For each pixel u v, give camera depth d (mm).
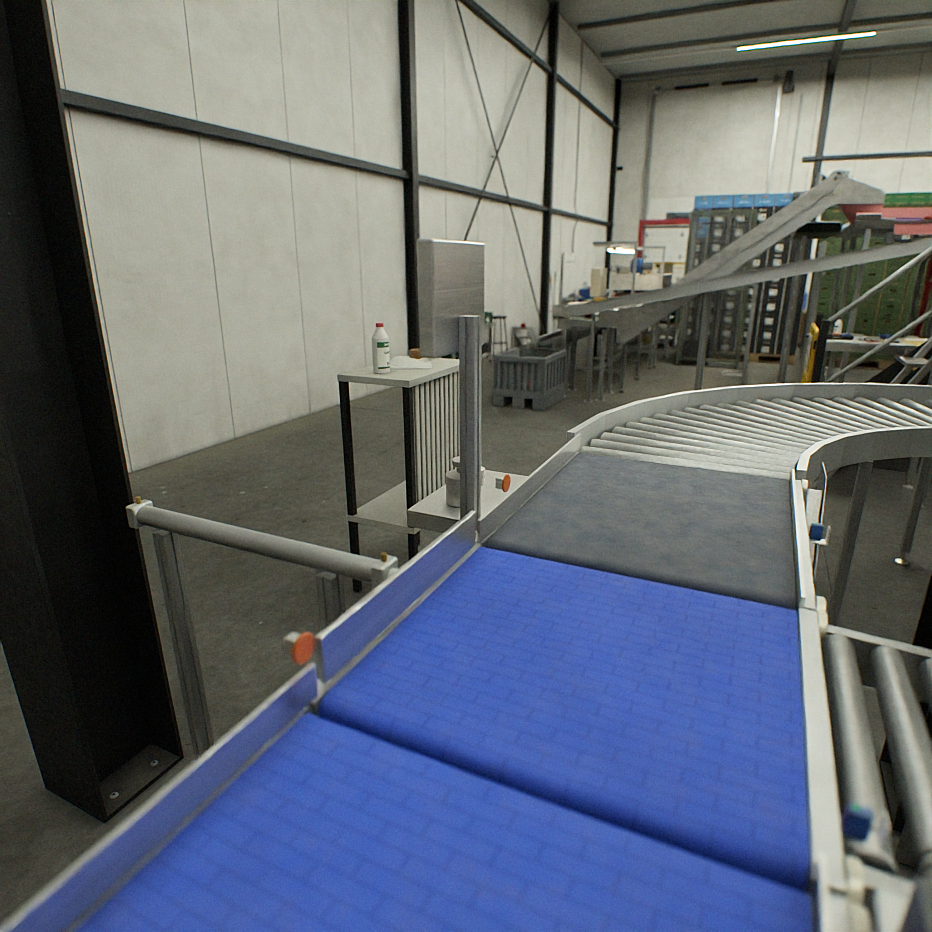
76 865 581
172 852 662
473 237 9333
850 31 11904
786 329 7973
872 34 12028
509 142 10046
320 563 1203
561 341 7272
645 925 588
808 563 1318
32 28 1312
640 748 809
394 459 4943
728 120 14837
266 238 5561
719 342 9909
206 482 4427
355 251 6769
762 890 620
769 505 1627
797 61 13772
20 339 1467
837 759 817
